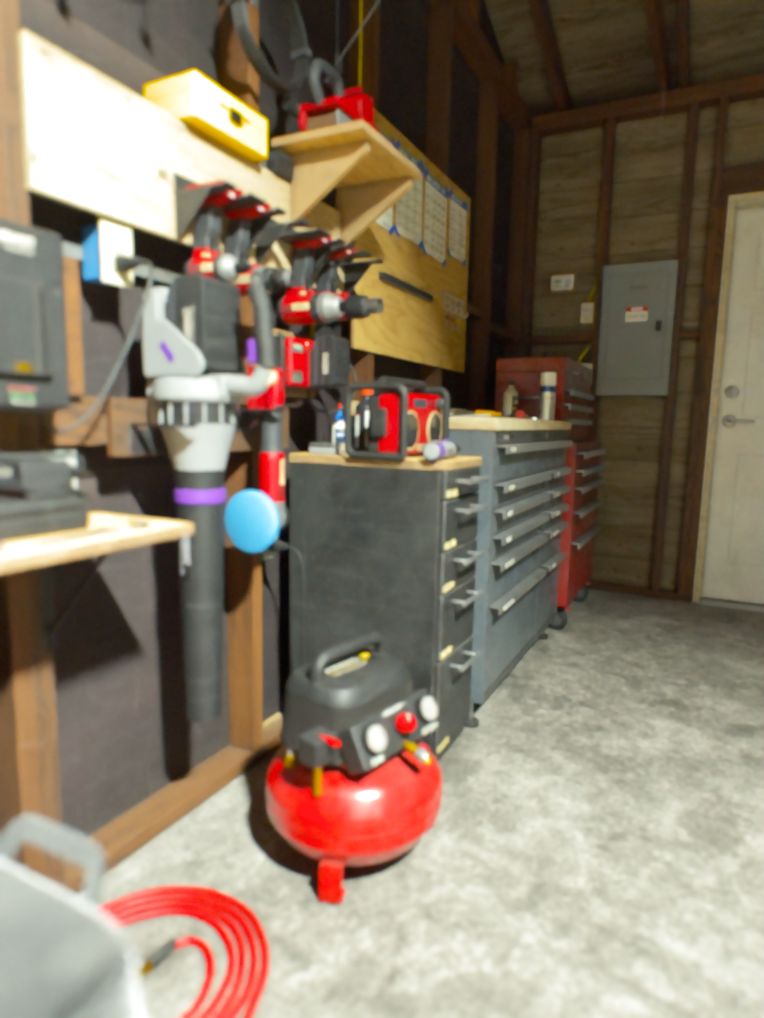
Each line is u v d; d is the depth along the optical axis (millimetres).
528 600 2368
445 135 2540
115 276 1217
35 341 976
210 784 1588
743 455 3378
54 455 1024
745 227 3261
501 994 1061
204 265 1325
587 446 3019
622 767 1777
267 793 1342
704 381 3328
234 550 1689
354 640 1376
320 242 1625
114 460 1361
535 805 1590
